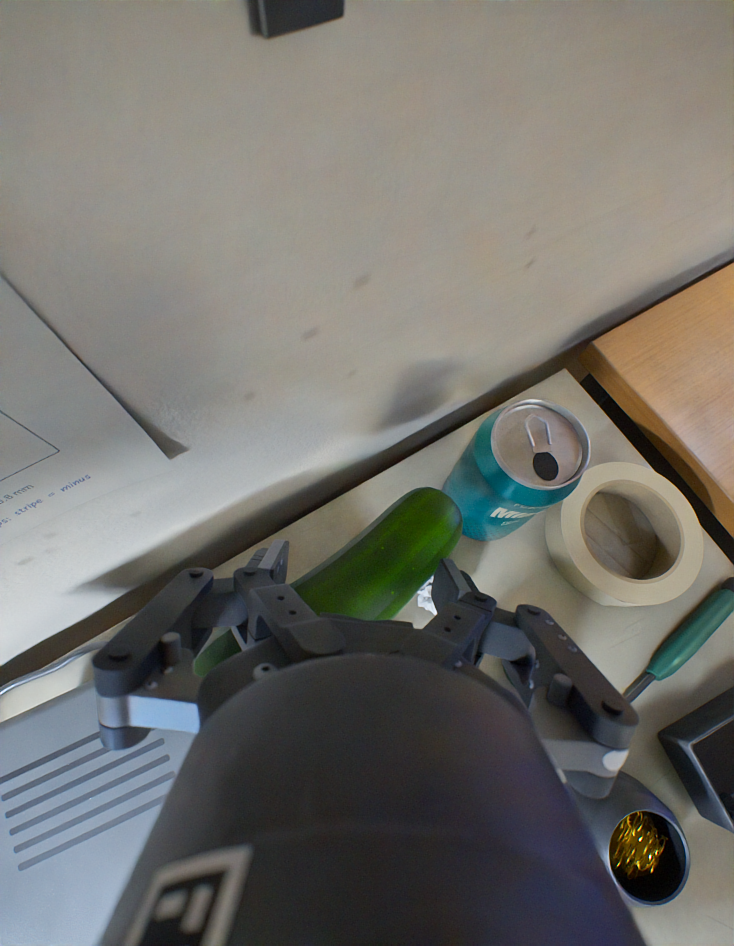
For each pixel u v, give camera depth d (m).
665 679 0.285
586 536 0.315
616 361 0.341
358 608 0.170
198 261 0.116
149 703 0.093
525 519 0.267
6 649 0.277
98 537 0.219
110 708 0.092
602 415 0.348
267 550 0.183
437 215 0.152
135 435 0.162
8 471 0.143
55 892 0.168
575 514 0.294
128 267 0.107
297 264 0.137
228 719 0.062
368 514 0.318
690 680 0.285
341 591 0.171
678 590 0.279
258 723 0.057
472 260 0.189
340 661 0.065
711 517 0.350
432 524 0.183
